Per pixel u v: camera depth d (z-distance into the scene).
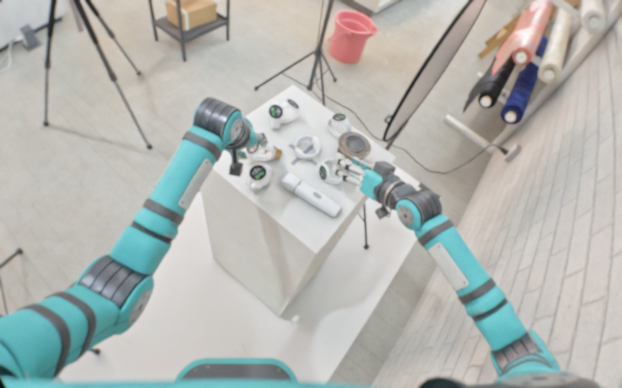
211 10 2.163
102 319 0.342
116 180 1.594
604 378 0.410
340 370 1.353
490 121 2.583
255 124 0.914
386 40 2.901
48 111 1.719
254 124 0.914
